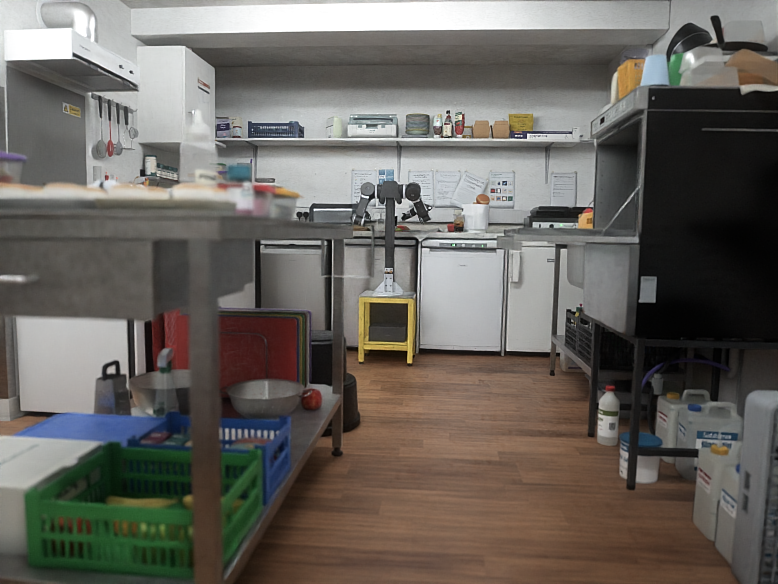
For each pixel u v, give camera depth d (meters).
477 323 4.218
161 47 3.626
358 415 2.688
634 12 3.320
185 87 3.644
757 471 1.371
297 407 2.081
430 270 4.221
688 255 1.909
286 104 4.792
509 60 4.510
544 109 4.629
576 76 4.586
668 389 3.220
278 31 3.495
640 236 1.918
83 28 2.732
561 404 3.054
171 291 0.971
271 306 4.344
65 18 2.741
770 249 1.886
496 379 3.576
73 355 2.625
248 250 1.362
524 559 1.565
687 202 1.894
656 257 1.918
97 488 1.263
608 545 1.641
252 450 1.281
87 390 2.635
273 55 4.483
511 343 4.230
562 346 3.357
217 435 0.976
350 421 2.595
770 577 1.384
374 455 2.302
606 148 2.438
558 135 4.377
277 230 1.207
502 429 2.640
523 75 4.619
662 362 2.692
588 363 2.781
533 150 4.665
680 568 1.525
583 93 4.594
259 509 1.271
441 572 1.499
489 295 4.200
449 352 4.349
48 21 2.755
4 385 2.605
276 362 2.104
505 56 4.412
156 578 1.028
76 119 3.049
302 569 1.501
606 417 2.436
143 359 2.662
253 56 4.514
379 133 4.492
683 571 1.511
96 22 2.783
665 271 1.920
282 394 2.021
